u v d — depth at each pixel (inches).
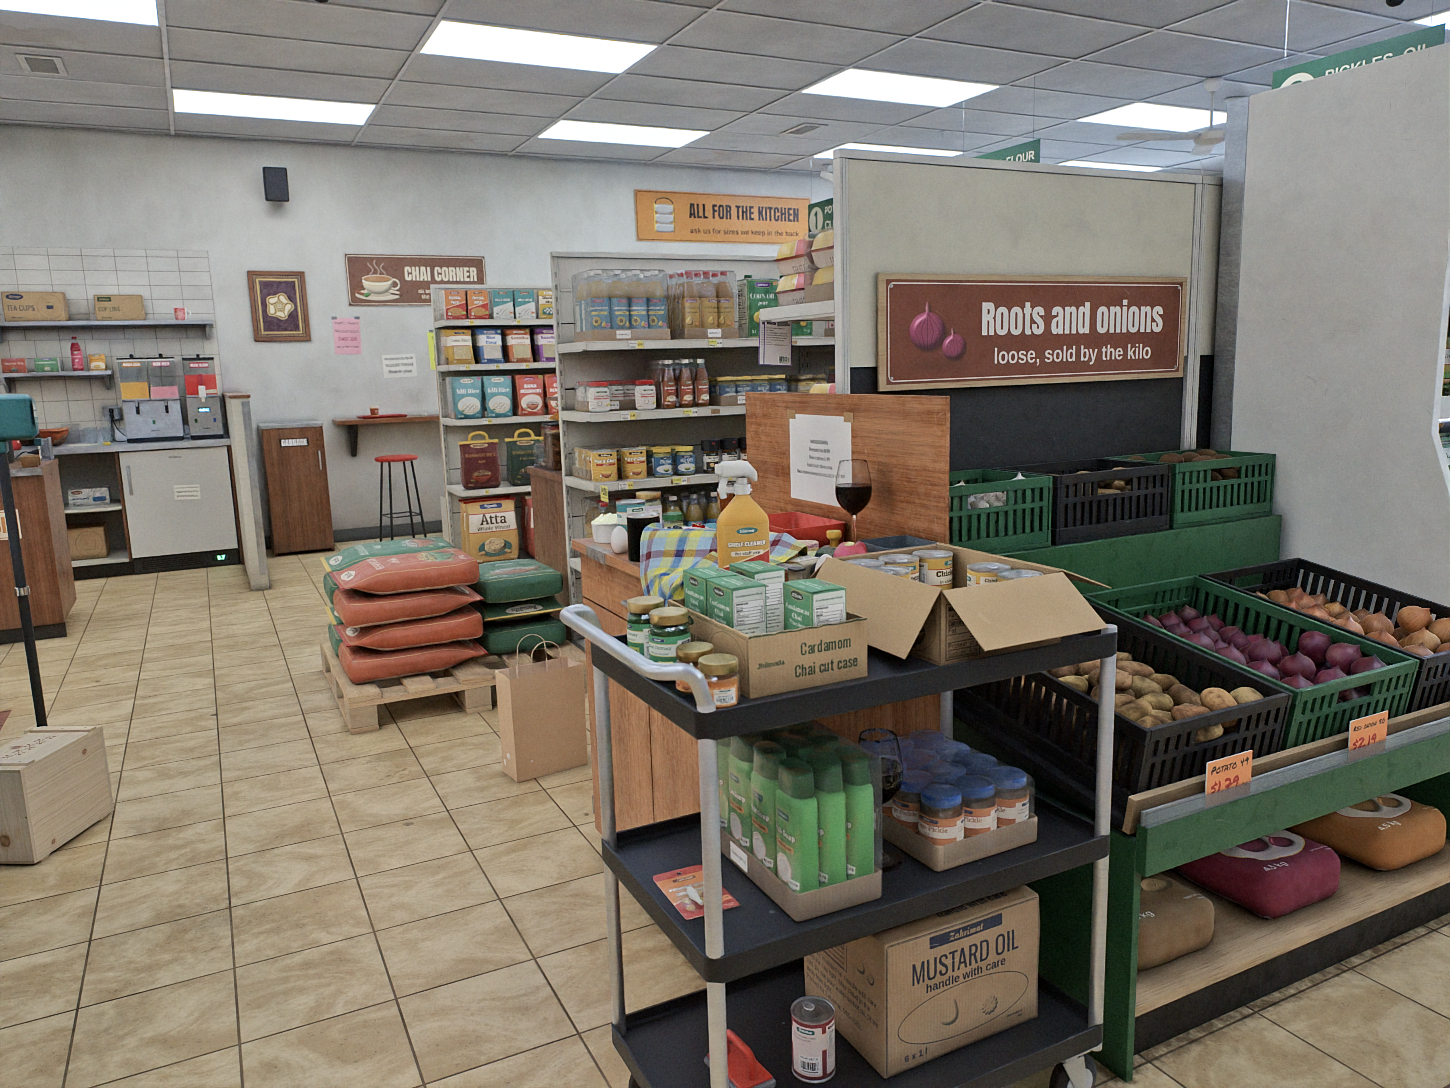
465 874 108.10
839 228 94.79
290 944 95.79
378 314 322.03
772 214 378.47
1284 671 85.28
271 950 94.89
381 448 328.02
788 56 235.04
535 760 132.74
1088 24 218.91
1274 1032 79.26
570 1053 79.35
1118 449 115.41
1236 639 94.56
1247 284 114.23
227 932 98.20
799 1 198.93
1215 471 111.12
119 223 287.92
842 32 218.93
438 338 255.83
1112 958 74.17
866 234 96.21
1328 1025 79.89
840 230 94.74
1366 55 185.44
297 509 303.33
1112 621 91.46
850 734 82.11
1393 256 100.18
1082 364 109.69
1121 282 110.59
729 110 283.07
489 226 333.59
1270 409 113.34
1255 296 113.52
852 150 94.11
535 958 92.29
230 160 298.00
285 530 302.64
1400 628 98.84
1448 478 98.38
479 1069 77.85
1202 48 238.65
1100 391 112.94
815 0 198.62
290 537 303.53
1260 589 108.22
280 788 132.20
